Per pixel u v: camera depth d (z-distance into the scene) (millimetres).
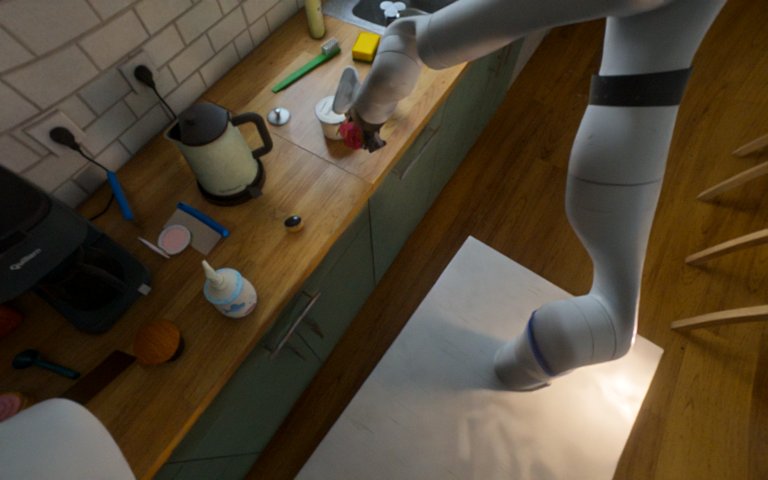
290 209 982
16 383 815
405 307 1793
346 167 1035
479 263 884
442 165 1688
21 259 618
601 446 711
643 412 1561
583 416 735
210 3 1044
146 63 965
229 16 1116
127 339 845
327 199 992
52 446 226
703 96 2309
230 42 1169
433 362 790
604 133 389
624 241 417
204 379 803
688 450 1507
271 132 1103
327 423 1587
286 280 895
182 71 1076
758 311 1401
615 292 476
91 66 876
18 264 619
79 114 902
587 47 2547
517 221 1976
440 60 496
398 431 736
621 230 409
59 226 639
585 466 698
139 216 988
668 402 1576
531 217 1984
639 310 1749
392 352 802
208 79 1165
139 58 944
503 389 762
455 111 1430
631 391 751
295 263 914
